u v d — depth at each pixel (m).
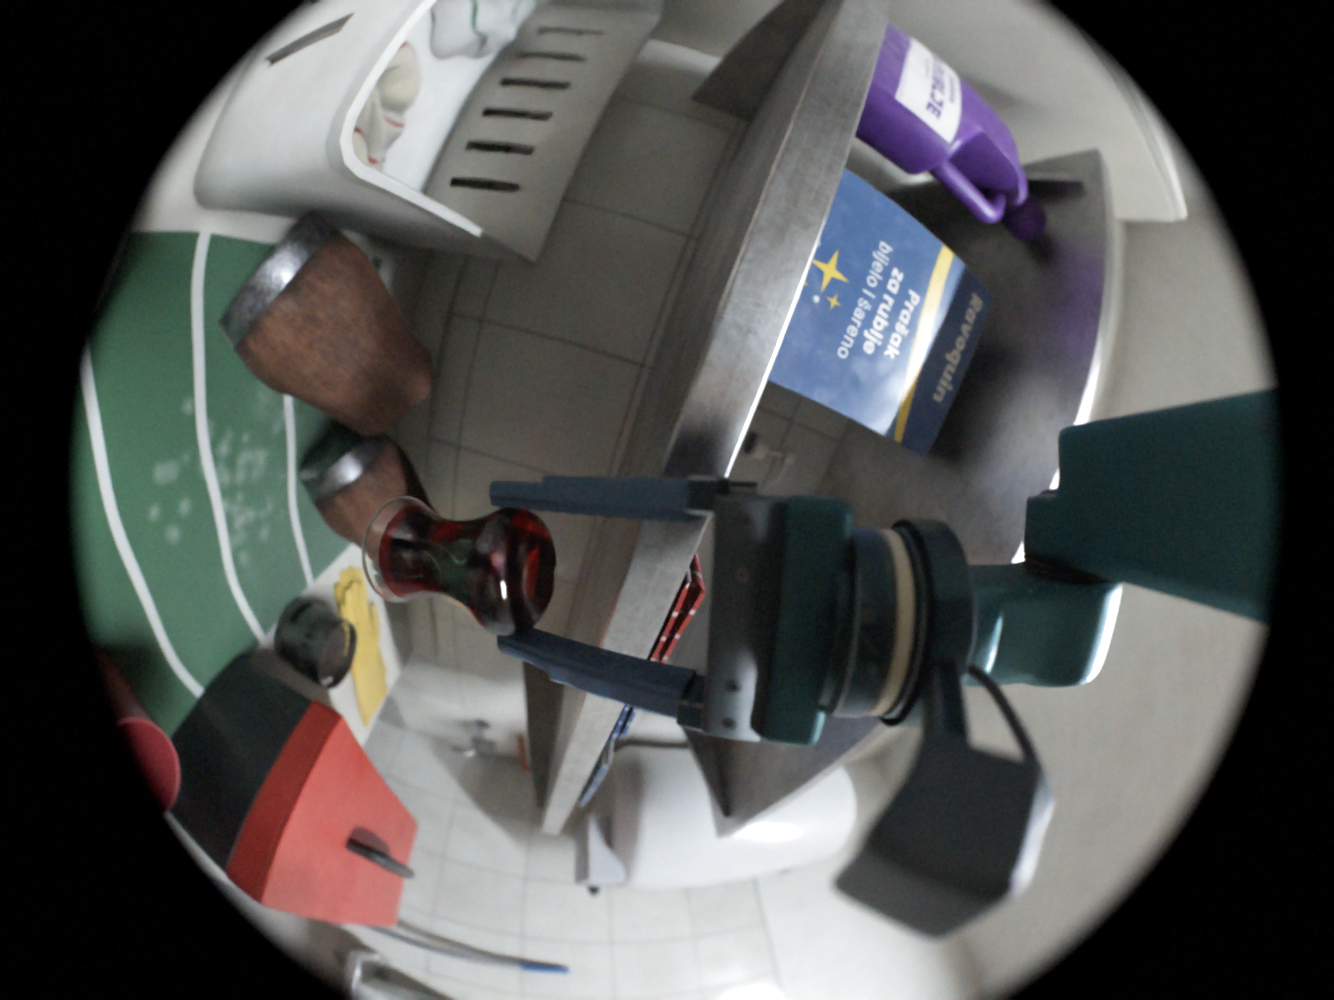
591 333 0.445
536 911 0.422
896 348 0.250
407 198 0.106
